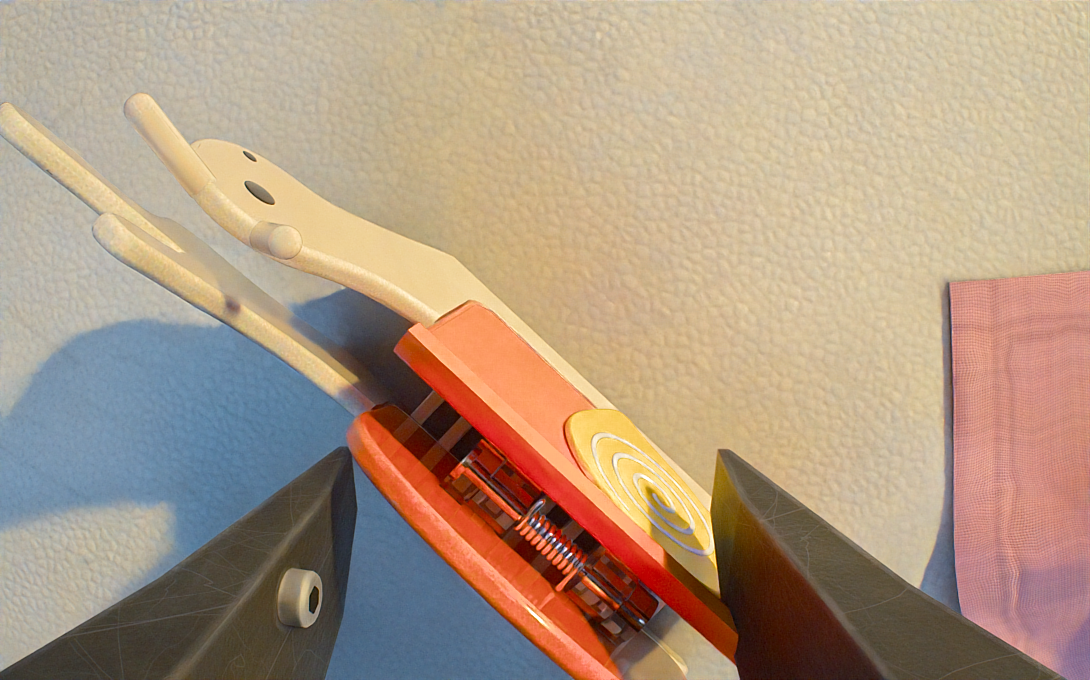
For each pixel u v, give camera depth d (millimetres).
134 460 164
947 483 151
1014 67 144
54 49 158
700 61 149
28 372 164
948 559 152
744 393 153
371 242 133
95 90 158
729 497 115
